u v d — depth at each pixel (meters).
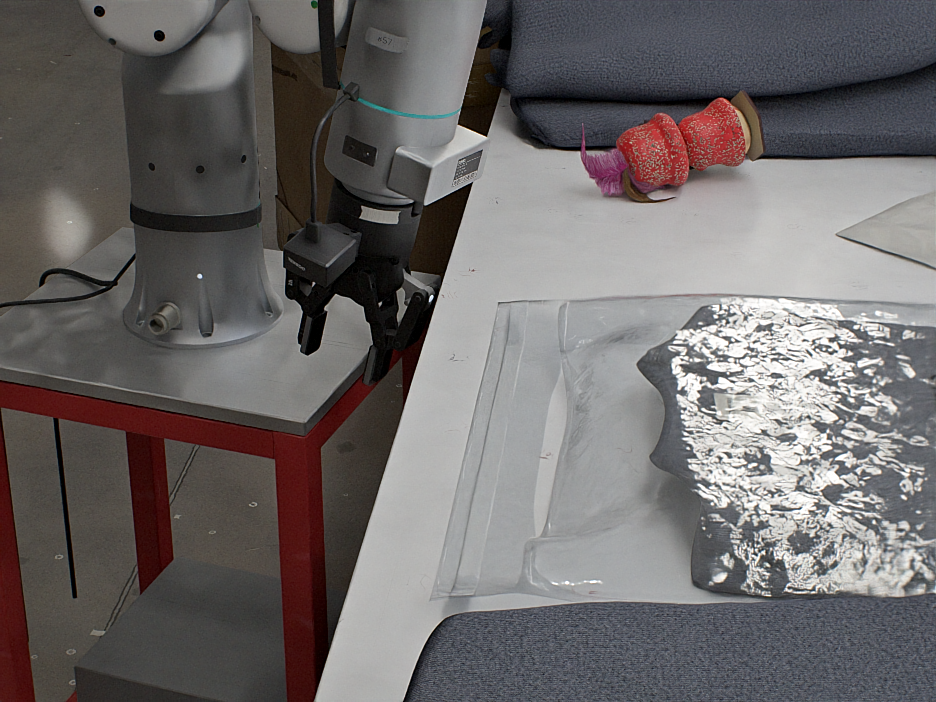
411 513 1.217
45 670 2.583
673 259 1.573
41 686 2.551
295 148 3.612
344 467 3.071
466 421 1.326
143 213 1.839
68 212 4.026
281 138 3.698
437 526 1.203
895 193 1.703
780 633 0.887
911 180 1.731
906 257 1.577
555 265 1.563
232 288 1.869
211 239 1.839
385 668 1.069
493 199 1.691
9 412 3.236
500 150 1.800
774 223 1.642
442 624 0.898
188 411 1.777
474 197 1.695
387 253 1.547
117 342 1.880
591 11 1.897
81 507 2.960
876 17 1.795
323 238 1.506
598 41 1.853
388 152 1.490
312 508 1.785
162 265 1.854
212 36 1.784
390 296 1.601
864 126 1.764
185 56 1.778
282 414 1.747
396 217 1.532
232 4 1.781
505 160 1.776
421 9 1.435
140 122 1.798
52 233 3.926
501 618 0.898
